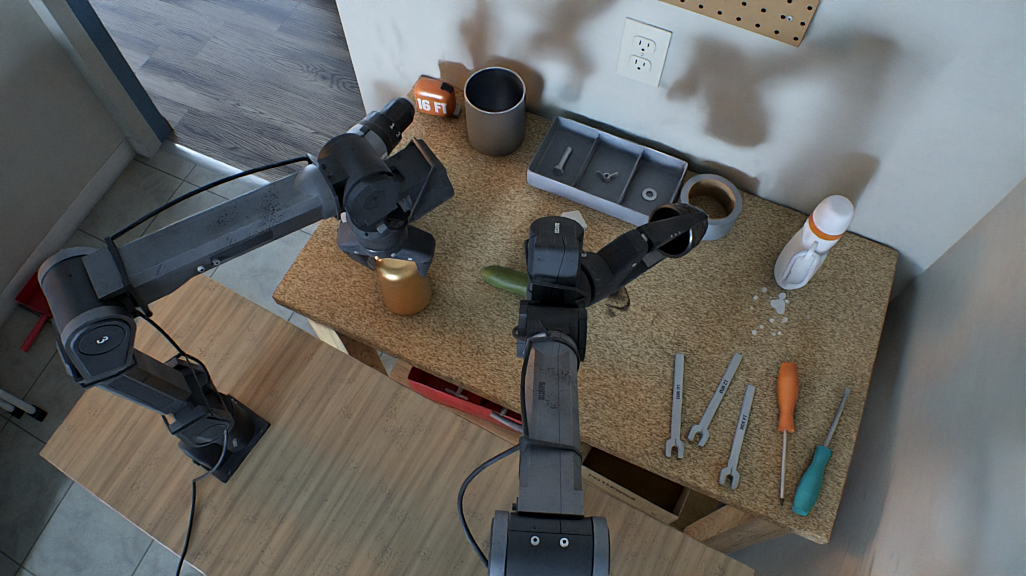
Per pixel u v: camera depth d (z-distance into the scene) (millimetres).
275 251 2144
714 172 1170
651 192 1163
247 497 909
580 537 480
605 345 1047
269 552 879
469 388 1028
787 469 964
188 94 2430
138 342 1006
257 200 633
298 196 642
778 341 1050
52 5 1715
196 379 798
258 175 2271
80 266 574
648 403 1008
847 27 828
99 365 594
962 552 697
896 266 1161
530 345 669
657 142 1170
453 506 907
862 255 1116
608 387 1018
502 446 942
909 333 1099
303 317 2046
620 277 841
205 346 1004
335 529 892
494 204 1157
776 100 979
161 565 1734
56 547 1746
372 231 738
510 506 907
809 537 938
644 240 810
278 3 2631
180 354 817
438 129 1226
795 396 986
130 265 578
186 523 893
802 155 1047
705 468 966
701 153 1145
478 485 919
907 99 875
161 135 2310
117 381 659
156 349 1001
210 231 608
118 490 910
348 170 657
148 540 1761
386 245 778
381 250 793
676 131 1127
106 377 623
